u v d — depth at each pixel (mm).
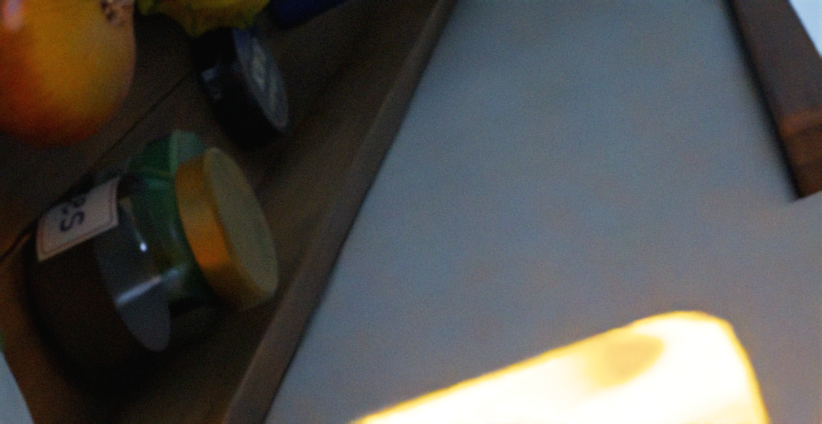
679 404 50
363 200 980
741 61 921
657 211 726
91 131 699
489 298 715
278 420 690
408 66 1216
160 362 760
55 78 666
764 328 563
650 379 53
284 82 1179
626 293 650
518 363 631
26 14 656
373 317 762
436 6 1422
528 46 1198
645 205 740
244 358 707
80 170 785
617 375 58
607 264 690
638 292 645
